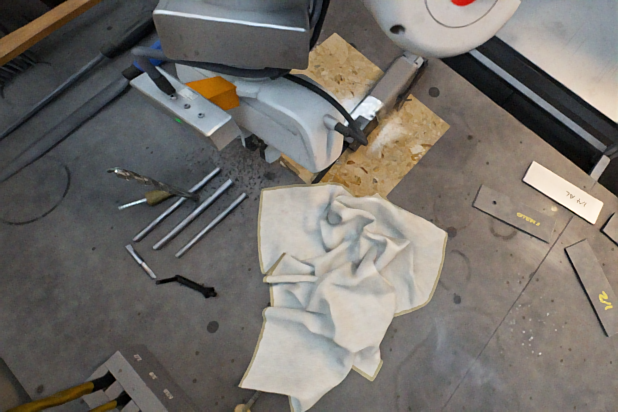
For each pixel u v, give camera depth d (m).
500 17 0.196
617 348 0.466
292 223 0.487
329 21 0.614
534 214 0.515
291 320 0.430
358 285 0.422
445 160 0.540
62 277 0.442
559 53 0.646
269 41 0.246
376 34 0.613
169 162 0.505
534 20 0.669
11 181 0.478
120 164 0.498
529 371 0.448
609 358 0.461
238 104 0.316
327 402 0.419
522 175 0.542
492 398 0.434
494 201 0.521
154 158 0.505
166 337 0.429
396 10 0.165
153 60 0.538
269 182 0.506
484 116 0.573
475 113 0.574
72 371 0.409
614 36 0.671
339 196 0.468
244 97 0.330
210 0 0.233
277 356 0.429
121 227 0.469
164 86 0.265
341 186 0.495
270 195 0.497
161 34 0.223
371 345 0.418
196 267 0.459
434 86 0.585
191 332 0.433
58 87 0.518
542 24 0.667
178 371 0.418
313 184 0.485
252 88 0.310
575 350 0.461
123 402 0.369
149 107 0.531
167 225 0.474
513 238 0.507
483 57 1.526
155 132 0.518
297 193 0.490
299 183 0.509
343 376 0.423
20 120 0.500
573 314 0.477
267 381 0.408
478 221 0.511
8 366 0.406
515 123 0.573
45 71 0.538
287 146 0.334
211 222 0.473
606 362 0.459
